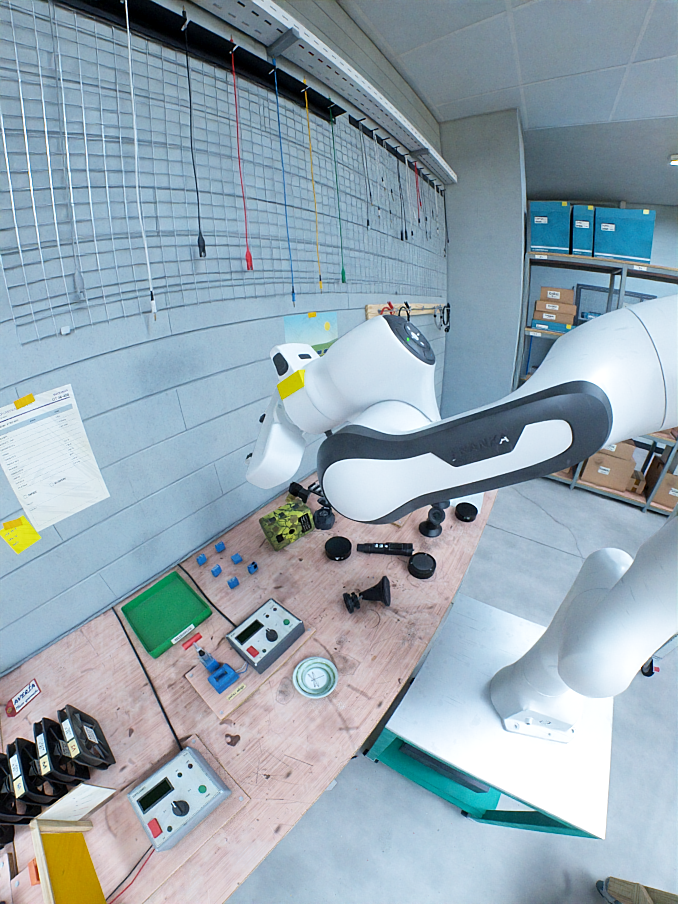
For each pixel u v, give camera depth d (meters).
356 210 1.042
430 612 0.644
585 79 0.655
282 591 0.747
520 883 0.315
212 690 0.491
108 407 0.596
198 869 0.199
